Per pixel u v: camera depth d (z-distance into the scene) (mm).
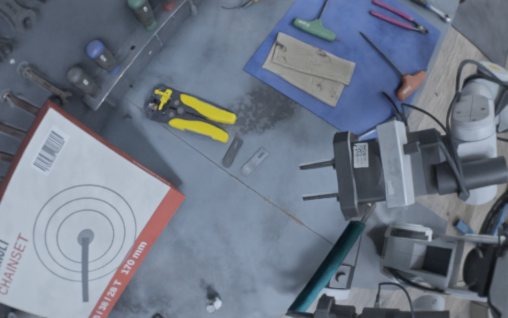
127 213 558
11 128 398
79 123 487
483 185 303
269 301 651
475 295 615
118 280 590
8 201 386
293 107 716
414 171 361
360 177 414
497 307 430
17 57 339
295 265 664
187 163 696
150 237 613
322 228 677
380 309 470
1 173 423
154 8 585
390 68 732
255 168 695
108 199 521
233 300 651
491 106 334
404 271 895
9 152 423
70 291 514
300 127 710
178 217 678
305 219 679
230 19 751
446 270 751
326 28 747
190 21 750
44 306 476
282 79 724
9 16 280
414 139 372
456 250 714
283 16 753
